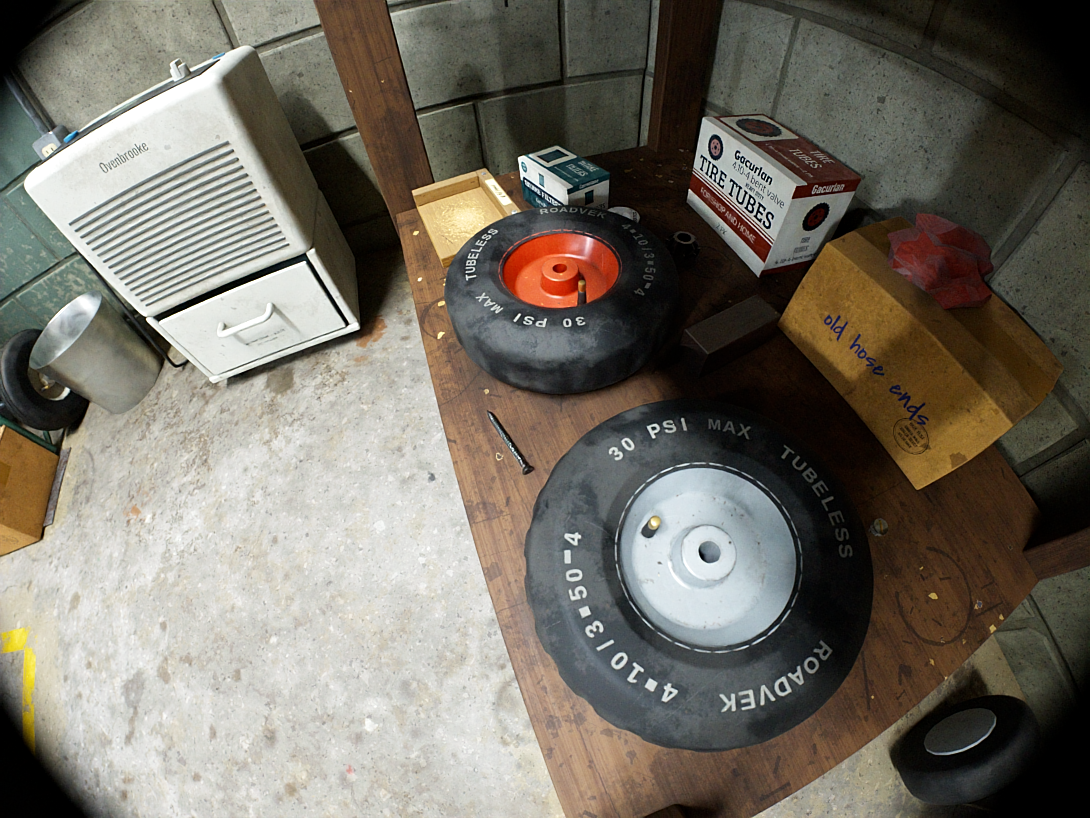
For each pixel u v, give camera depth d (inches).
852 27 13.99
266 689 17.40
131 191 15.57
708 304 18.66
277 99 21.67
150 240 17.96
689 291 19.22
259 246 21.29
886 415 13.32
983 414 9.51
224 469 25.14
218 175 17.21
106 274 17.96
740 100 23.11
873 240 13.26
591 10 25.76
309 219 23.58
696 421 11.64
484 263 16.38
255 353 27.20
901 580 11.13
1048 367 9.50
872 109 15.19
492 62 27.21
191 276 20.71
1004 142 10.19
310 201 24.71
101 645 18.04
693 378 16.40
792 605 8.88
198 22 17.52
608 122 34.38
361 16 15.52
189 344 24.17
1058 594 11.48
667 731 7.60
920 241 10.82
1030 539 10.82
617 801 8.79
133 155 14.38
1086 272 8.84
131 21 15.29
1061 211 9.08
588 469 11.08
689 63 22.54
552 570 9.70
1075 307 9.62
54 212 13.98
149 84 18.83
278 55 21.48
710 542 10.32
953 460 10.90
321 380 28.86
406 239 23.44
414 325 31.17
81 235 15.61
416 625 19.34
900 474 13.20
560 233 17.89
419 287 20.80
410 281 21.15
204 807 13.46
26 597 19.35
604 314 14.25
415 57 25.13
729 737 7.35
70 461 26.37
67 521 23.10
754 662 8.07
